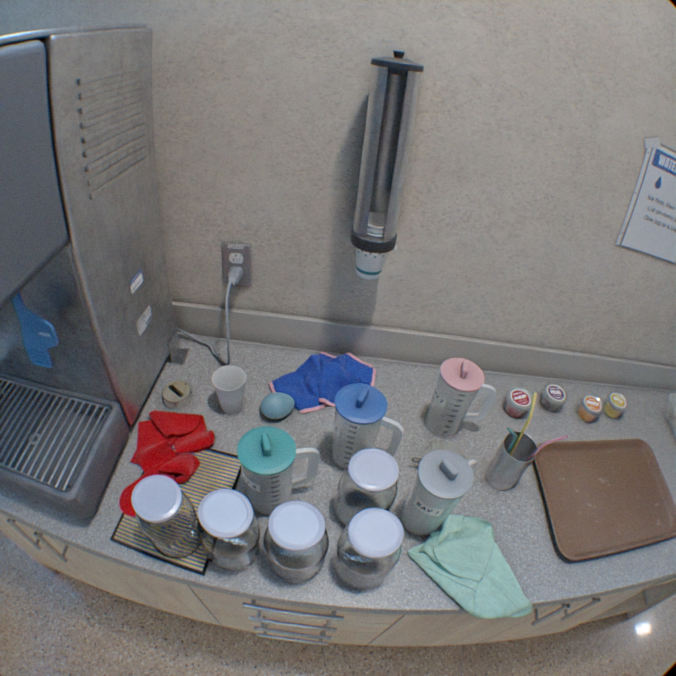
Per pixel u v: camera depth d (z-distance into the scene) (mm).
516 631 983
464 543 687
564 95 645
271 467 635
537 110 679
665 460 862
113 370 723
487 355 1069
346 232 909
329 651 1201
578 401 1036
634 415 999
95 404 756
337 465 845
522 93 663
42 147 410
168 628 1186
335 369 984
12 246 400
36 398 740
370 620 823
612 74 586
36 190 423
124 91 566
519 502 786
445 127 736
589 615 934
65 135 452
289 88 715
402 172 725
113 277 683
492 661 1148
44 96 378
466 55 634
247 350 1094
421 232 890
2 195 359
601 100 630
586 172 741
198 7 602
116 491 726
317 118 752
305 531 567
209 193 873
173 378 989
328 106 735
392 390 1026
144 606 1236
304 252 950
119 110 563
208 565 642
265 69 691
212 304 1068
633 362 1036
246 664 1125
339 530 728
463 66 650
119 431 760
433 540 715
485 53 624
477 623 851
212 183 857
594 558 663
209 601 863
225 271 995
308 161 813
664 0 424
